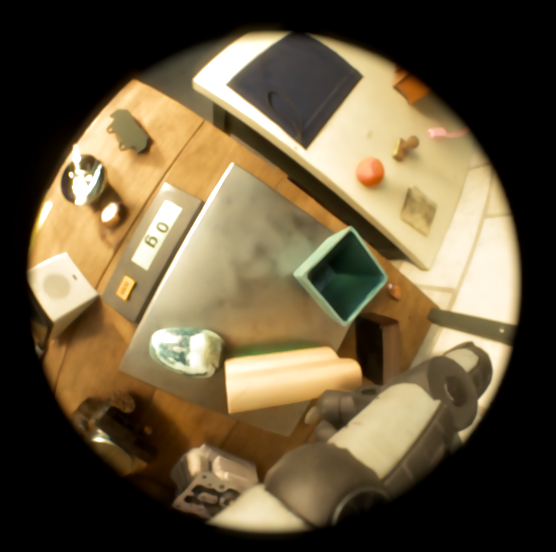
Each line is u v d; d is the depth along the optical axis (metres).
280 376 0.225
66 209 0.286
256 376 0.224
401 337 0.464
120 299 0.293
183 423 0.358
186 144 0.327
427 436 0.056
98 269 0.307
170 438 0.354
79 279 0.292
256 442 0.396
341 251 0.304
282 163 0.583
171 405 0.350
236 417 0.327
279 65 0.425
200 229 0.294
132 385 0.332
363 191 0.501
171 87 1.051
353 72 0.470
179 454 0.359
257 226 0.313
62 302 0.258
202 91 0.410
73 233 0.293
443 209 0.575
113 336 0.320
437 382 0.070
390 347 0.356
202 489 0.319
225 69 0.399
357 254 0.280
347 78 0.468
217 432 0.375
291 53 0.428
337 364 0.247
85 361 0.310
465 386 0.072
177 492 0.326
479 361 0.085
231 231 0.304
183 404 0.356
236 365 0.267
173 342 0.258
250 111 0.421
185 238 0.301
